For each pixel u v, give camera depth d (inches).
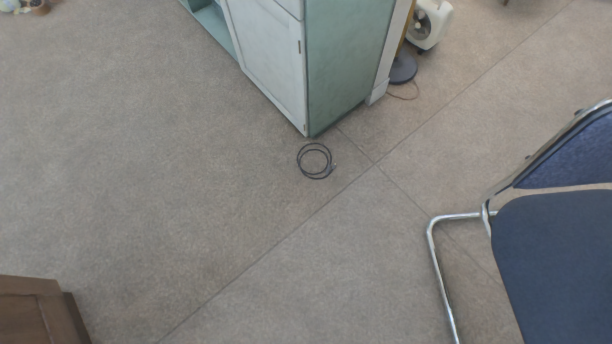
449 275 43.45
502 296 42.04
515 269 26.61
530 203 29.20
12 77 63.19
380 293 42.57
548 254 26.27
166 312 42.09
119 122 57.23
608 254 26.01
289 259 44.99
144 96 60.01
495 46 64.07
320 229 46.95
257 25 39.65
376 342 39.87
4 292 32.59
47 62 64.96
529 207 28.91
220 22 63.85
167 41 67.09
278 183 50.69
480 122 55.35
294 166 52.09
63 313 38.09
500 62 61.96
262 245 46.03
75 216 48.85
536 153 22.71
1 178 52.33
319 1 28.96
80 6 73.43
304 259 44.94
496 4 70.24
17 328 31.46
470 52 63.44
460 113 56.37
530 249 26.73
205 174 51.78
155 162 53.08
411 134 54.51
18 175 52.53
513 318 40.78
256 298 42.65
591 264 25.64
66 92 60.96
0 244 47.03
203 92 60.13
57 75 63.15
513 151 52.44
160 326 41.31
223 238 46.66
